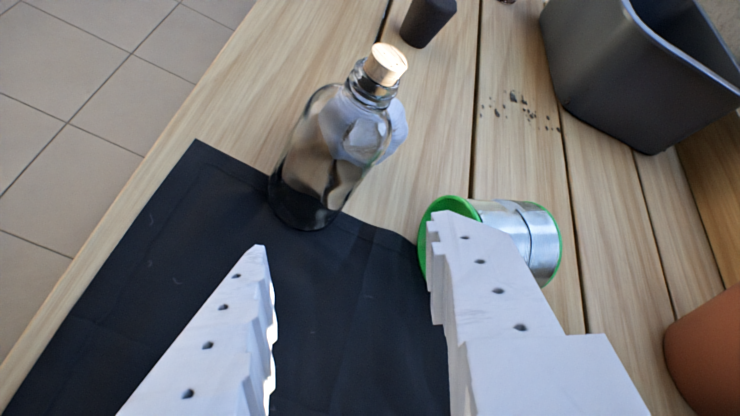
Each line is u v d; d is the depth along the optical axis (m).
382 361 0.227
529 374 0.054
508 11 0.528
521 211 0.253
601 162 0.433
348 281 0.243
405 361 0.232
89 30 1.282
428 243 0.107
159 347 0.186
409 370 0.231
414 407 0.221
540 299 0.080
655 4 0.546
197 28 1.472
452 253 0.096
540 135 0.410
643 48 0.386
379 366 0.225
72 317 0.179
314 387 0.205
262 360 0.087
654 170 0.475
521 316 0.077
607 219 0.385
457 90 0.390
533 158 0.385
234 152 0.256
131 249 0.203
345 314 0.232
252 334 0.082
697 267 0.409
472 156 0.357
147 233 0.210
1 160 0.993
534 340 0.058
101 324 0.182
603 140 0.459
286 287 0.226
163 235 0.213
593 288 0.329
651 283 0.364
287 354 0.208
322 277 0.237
